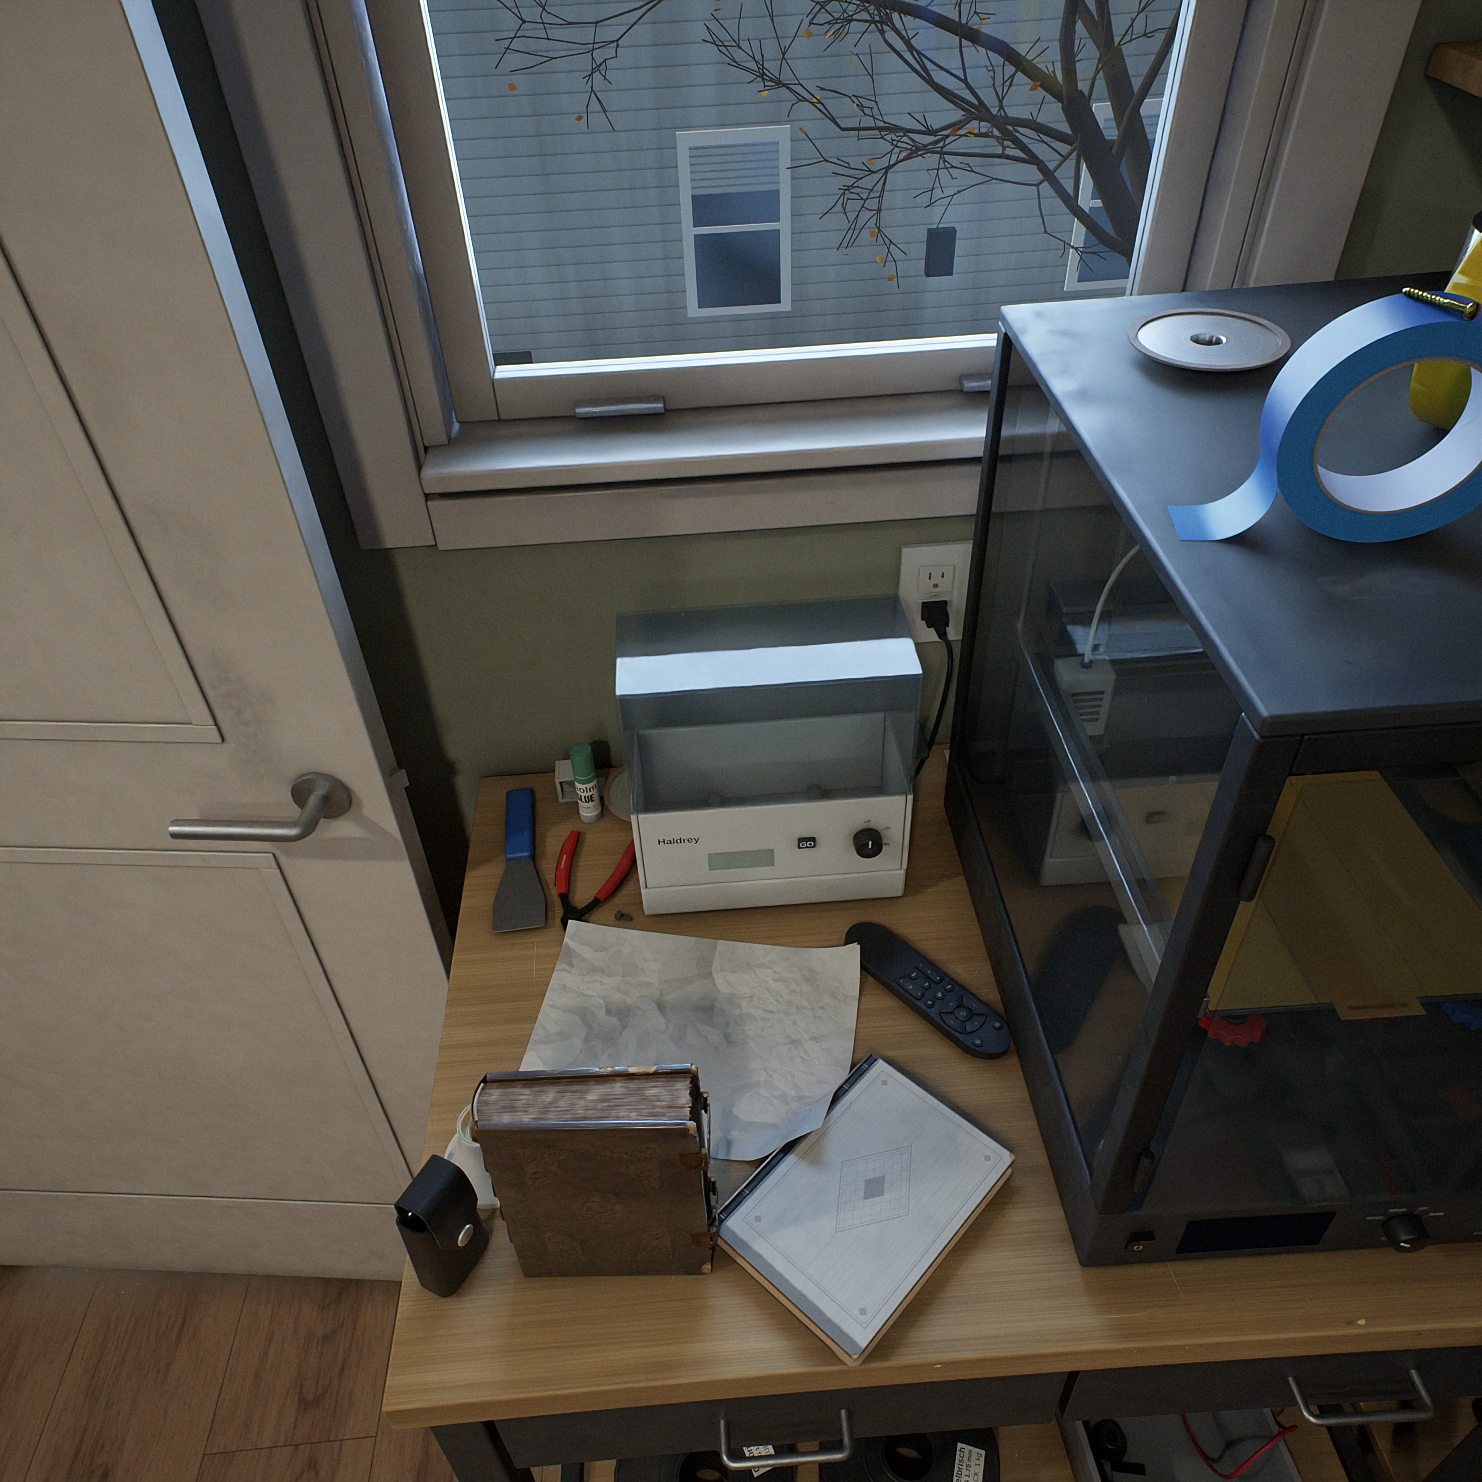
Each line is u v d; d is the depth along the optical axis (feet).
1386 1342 2.691
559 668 3.930
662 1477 4.273
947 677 3.645
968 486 3.516
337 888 3.733
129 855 3.678
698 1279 2.779
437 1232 2.560
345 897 3.760
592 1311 2.736
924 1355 2.635
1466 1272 2.739
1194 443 2.247
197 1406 5.292
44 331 2.560
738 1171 2.981
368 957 3.963
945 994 3.312
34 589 3.027
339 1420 5.217
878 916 3.599
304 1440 5.165
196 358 2.571
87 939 4.006
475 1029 3.342
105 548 2.925
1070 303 2.800
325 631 3.045
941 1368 2.653
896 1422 2.930
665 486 3.454
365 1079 4.448
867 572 3.756
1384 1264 2.757
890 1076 3.093
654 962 3.491
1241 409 2.344
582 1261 2.747
